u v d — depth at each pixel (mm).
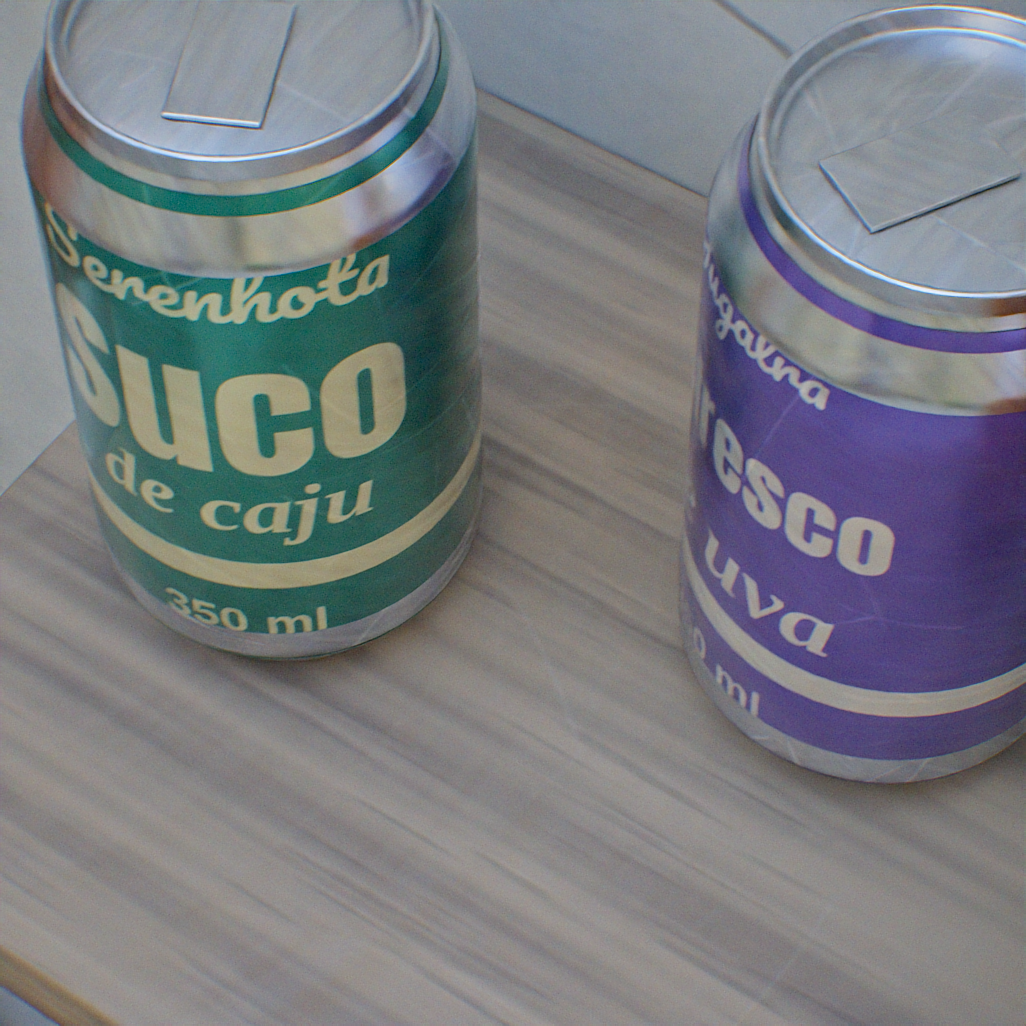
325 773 441
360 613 436
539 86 528
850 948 422
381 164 367
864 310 349
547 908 427
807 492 375
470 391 423
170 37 375
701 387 391
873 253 351
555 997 417
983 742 423
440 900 427
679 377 492
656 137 518
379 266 375
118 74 371
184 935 423
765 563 395
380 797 439
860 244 352
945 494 366
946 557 378
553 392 490
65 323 399
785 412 366
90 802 438
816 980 419
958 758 424
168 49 374
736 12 481
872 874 430
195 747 444
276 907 426
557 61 519
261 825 435
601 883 429
